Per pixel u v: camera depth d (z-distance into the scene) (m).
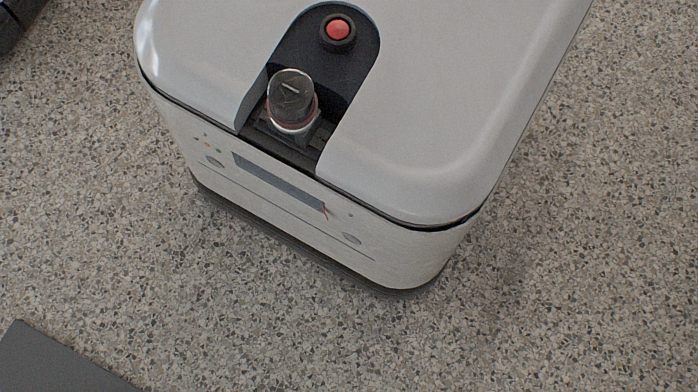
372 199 0.893
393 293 1.310
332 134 0.895
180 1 0.956
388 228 0.944
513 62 0.926
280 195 1.099
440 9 0.940
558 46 0.945
